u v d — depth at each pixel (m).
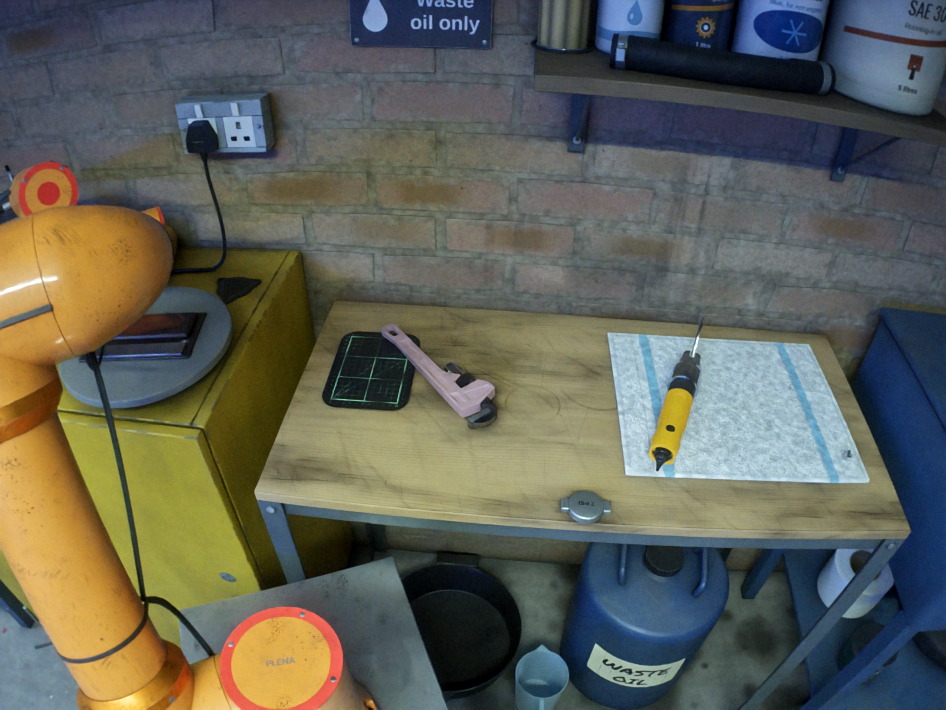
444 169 0.988
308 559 1.256
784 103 0.657
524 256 1.074
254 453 0.952
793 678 1.358
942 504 0.779
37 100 0.949
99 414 0.792
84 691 0.464
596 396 0.969
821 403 0.948
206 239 1.111
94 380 0.785
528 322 1.109
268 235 1.094
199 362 0.813
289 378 1.094
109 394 0.765
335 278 1.139
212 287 1.016
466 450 0.887
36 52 0.888
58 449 0.442
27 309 0.387
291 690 0.523
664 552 1.161
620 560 1.154
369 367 1.014
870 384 1.029
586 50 0.764
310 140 0.974
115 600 0.466
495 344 1.063
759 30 0.690
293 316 1.092
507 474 0.854
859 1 0.622
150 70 0.910
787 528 0.776
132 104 0.949
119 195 1.065
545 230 1.036
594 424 0.924
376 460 0.872
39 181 0.682
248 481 0.932
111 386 0.776
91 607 0.447
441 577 1.557
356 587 0.837
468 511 0.808
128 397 0.761
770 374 1.000
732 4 0.702
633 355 1.035
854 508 0.794
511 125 0.930
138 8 0.842
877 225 0.947
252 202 1.055
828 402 0.949
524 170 0.973
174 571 1.006
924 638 1.140
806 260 1.010
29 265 0.385
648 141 0.920
